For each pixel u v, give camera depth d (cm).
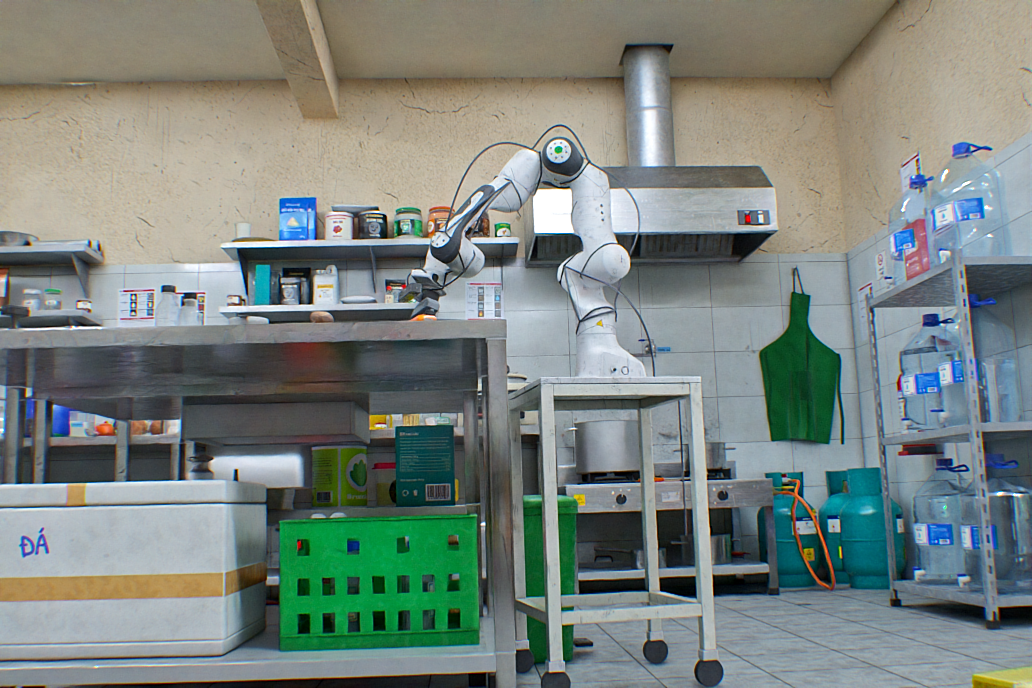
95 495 200.3
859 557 465.0
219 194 536.5
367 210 520.0
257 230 534.5
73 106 539.8
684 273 544.5
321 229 536.7
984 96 401.1
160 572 198.6
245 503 222.5
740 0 476.9
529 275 539.0
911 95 467.2
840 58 544.3
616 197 476.2
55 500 199.6
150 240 530.1
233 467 453.4
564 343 534.0
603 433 473.2
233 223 534.3
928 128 451.1
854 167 538.3
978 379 337.8
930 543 370.8
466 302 534.3
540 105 556.0
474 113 552.9
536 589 288.8
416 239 510.2
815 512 497.5
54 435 444.8
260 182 539.0
